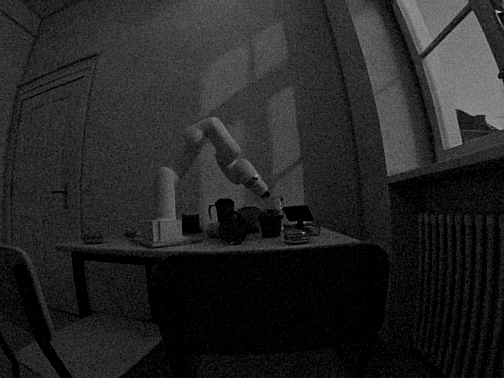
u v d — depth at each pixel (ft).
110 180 4.861
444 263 2.109
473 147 2.215
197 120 4.771
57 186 5.048
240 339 1.018
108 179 4.869
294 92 4.629
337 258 0.979
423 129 3.196
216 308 1.010
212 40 4.938
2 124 5.073
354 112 4.265
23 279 0.861
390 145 3.236
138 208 4.731
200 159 4.687
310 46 4.694
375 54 3.381
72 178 4.930
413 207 3.117
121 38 5.256
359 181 4.348
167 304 0.961
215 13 5.021
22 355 1.256
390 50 3.362
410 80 3.283
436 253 2.267
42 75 5.369
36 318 0.879
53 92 5.366
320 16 4.749
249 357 1.683
